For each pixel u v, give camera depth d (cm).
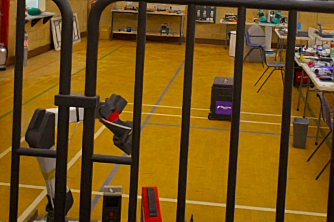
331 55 784.5
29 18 1003.5
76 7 1379.7
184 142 158.6
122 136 197.0
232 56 1243.5
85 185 161.8
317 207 437.3
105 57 1137.9
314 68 671.0
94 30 159.6
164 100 779.2
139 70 159.1
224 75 1003.6
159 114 699.7
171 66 1070.6
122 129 197.0
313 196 459.4
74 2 1360.2
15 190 165.0
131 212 161.2
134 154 160.4
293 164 536.8
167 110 722.9
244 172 507.4
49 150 163.9
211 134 623.8
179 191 159.6
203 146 578.3
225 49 1366.0
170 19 1460.4
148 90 840.0
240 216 413.2
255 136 625.3
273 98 831.1
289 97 154.9
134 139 160.1
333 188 154.7
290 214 421.5
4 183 451.3
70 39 161.1
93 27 159.5
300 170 520.9
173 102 770.0
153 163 518.3
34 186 448.5
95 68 160.8
